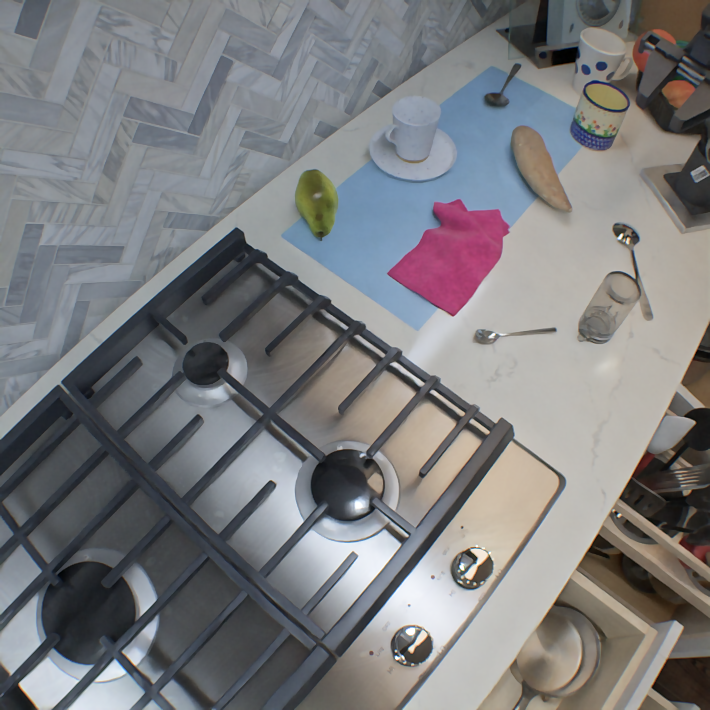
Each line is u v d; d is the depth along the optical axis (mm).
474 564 541
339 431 647
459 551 580
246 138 743
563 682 859
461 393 677
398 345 709
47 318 641
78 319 687
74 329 691
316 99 810
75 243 612
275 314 723
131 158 605
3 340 600
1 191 491
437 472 623
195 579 566
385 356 642
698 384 1466
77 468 623
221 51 609
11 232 529
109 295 710
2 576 558
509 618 552
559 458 636
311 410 659
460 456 631
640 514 769
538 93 964
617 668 752
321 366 641
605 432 651
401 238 790
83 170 562
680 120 558
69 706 496
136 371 684
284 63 705
